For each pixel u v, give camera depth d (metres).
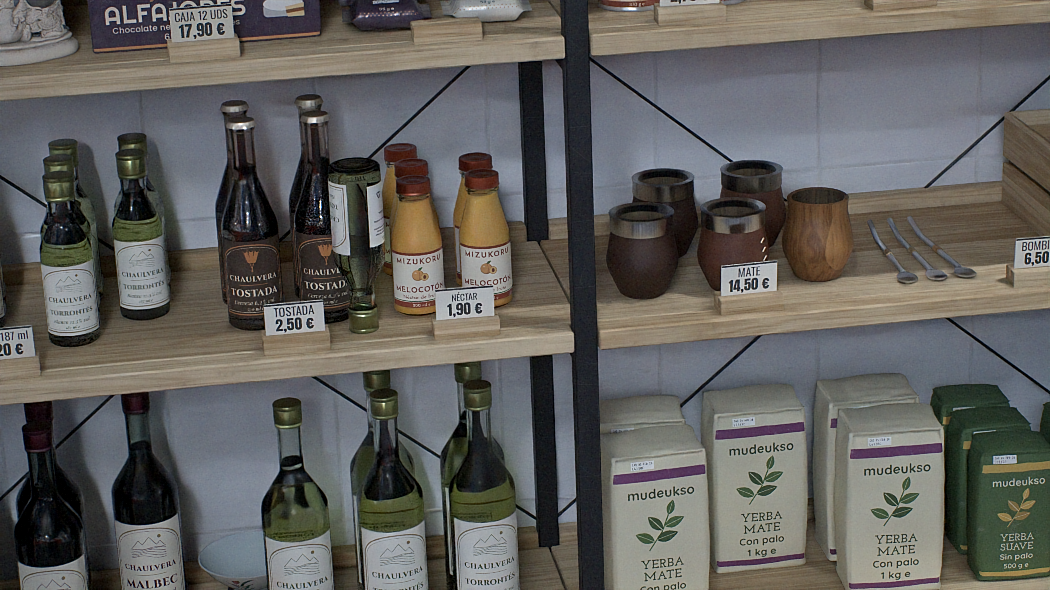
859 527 2.710
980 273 2.598
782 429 2.759
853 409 2.728
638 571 2.679
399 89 2.709
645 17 2.431
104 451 2.799
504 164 2.759
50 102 2.650
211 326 2.530
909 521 2.711
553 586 2.796
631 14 2.446
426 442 2.860
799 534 2.806
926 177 2.849
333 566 2.864
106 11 2.355
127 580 2.686
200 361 2.432
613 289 2.593
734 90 2.773
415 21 2.374
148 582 2.678
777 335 2.887
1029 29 2.806
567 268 2.666
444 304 2.466
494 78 2.722
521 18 2.448
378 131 2.721
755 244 2.536
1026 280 2.548
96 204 2.697
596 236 2.771
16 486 2.796
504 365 2.843
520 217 2.784
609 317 2.510
